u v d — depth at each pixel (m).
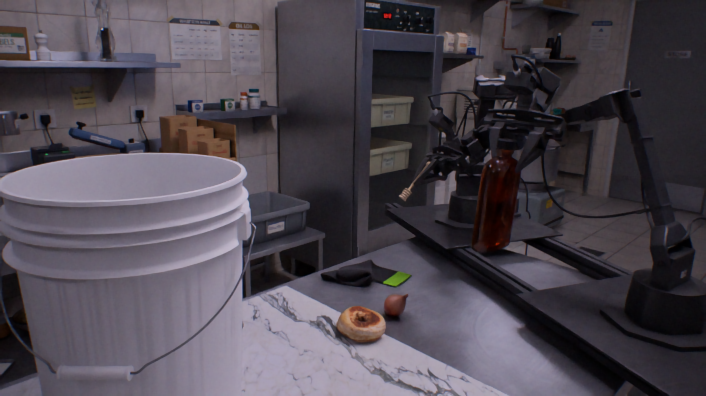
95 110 2.517
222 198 0.656
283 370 0.873
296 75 3.085
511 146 0.938
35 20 2.270
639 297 0.944
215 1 2.857
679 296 0.898
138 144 2.484
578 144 5.864
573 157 5.927
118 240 0.579
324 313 1.072
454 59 4.293
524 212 4.289
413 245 1.484
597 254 4.019
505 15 4.998
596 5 5.495
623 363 0.834
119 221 0.574
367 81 2.772
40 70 2.318
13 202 0.586
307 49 2.980
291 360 0.903
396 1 2.884
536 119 0.976
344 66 2.797
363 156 2.860
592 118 0.987
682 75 5.059
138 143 2.490
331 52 2.849
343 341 0.967
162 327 0.627
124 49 2.560
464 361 0.913
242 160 3.178
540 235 1.450
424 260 1.373
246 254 2.584
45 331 0.622
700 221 4.921
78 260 0.579
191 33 2.790
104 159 0.813
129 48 2.576
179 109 2.819
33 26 2.268
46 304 0.606
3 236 1.745
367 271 1.207
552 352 0.948
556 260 3.856
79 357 0.616
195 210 0.620
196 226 0.626
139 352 0.623
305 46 2.988
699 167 5.085
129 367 0.609
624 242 4.285
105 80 2.523
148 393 0.642
